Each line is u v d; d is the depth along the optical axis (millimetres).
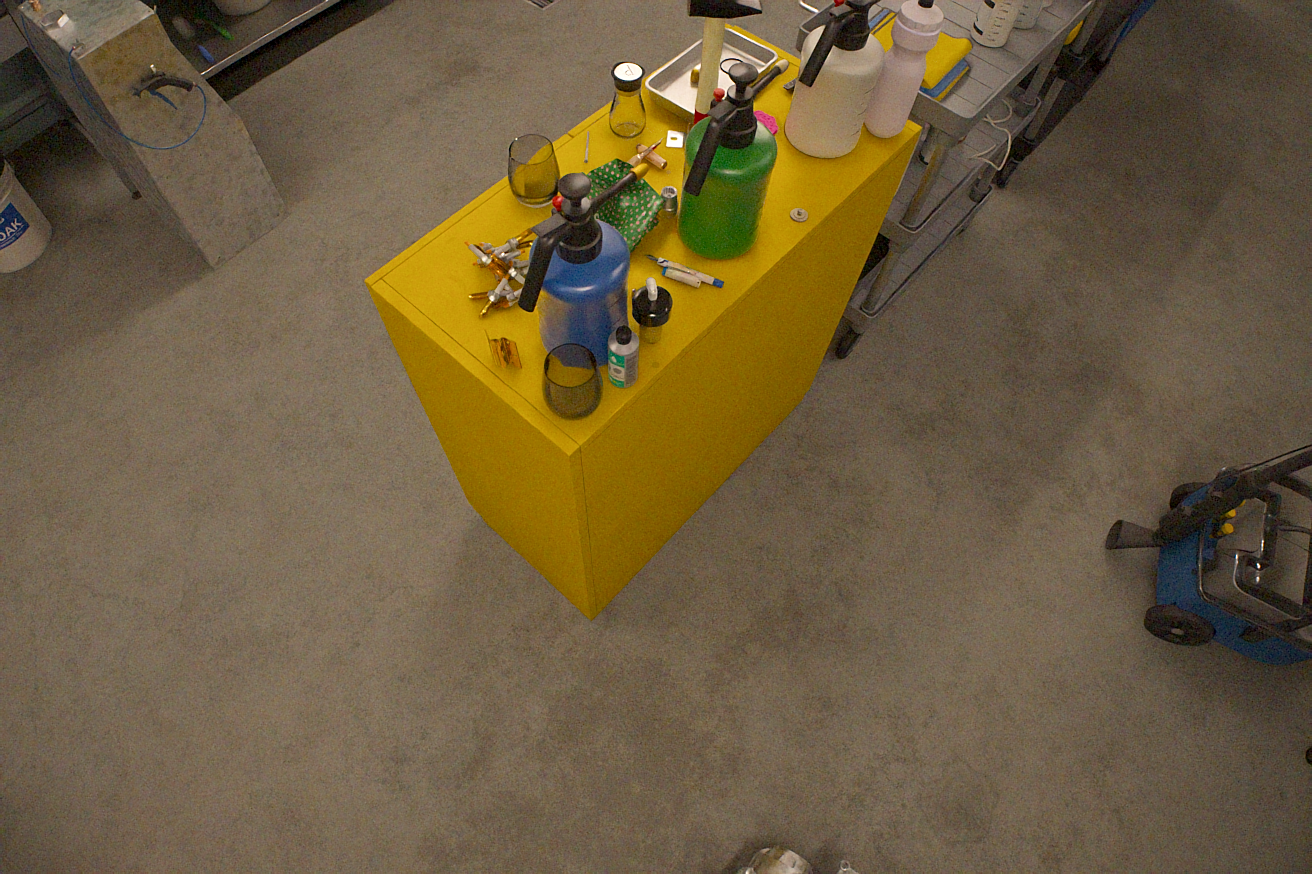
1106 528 1996
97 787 1698
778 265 1177
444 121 2717
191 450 2112
